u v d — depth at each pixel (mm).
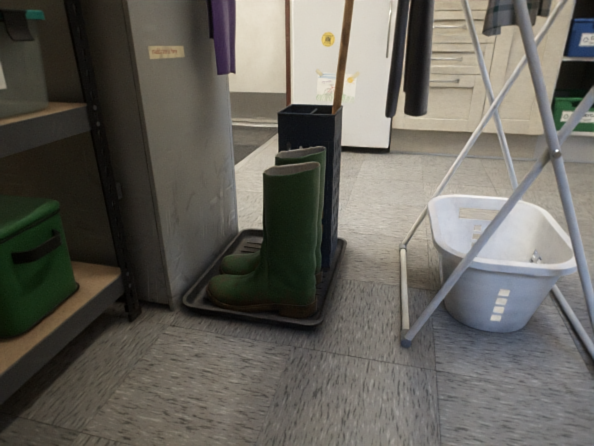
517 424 747
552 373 857
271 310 1051
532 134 2142
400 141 2383
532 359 894
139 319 1028
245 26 2956
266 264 993
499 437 723
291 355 910
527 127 2135
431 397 803
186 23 978
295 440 721
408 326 971
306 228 915
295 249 939
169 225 992
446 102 2190
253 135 2811
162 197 951
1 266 715
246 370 871
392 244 1380
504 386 827
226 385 834
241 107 3200
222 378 851
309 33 2202
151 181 915
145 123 862
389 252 1330
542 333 970
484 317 954
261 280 1006
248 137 2759
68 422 757
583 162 2210
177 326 1003
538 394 808
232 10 1050
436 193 1243
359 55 2185
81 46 779
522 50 2014
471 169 2116
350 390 821
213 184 1208
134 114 860
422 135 2340
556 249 960
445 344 939
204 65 1085
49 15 819
